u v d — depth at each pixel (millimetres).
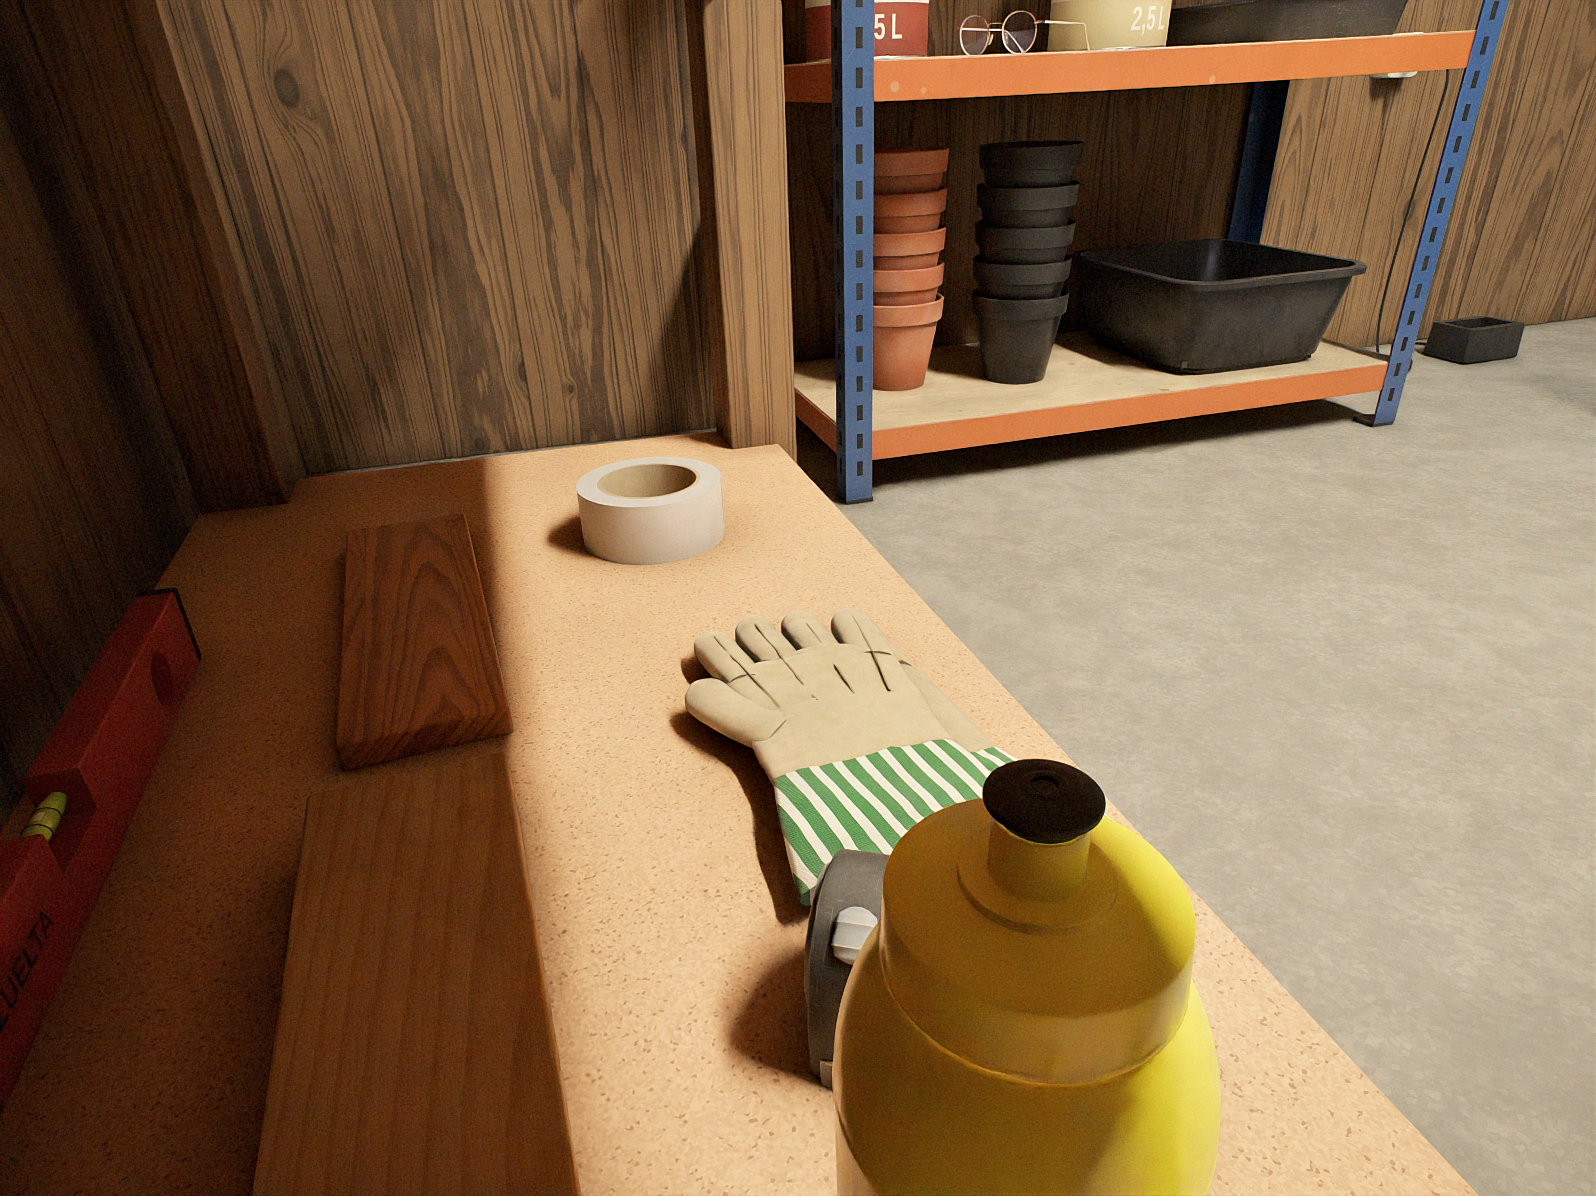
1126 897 175
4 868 408
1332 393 1513
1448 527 1221
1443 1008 606
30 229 748
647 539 760
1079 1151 163
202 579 769
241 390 858
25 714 621
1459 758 819
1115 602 1075
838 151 1163
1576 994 614
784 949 422
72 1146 357
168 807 522
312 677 634
